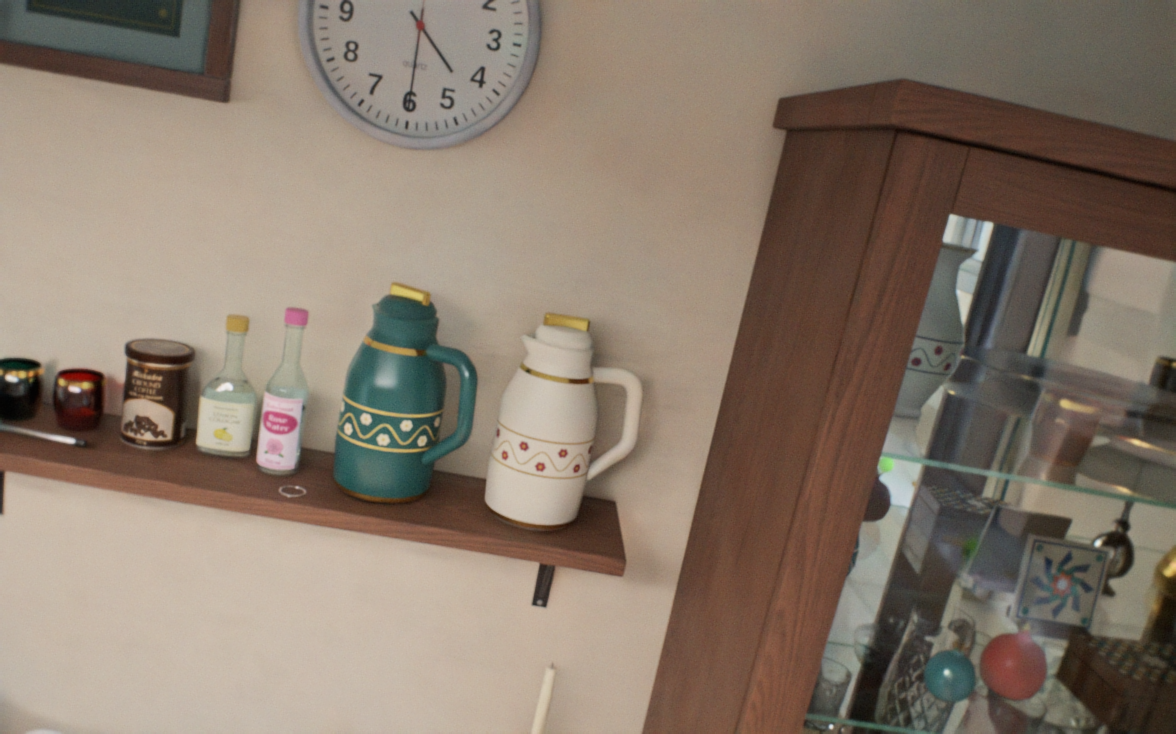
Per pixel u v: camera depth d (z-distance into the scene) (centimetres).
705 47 121.1
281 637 141.8
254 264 127.7
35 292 128.3
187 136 123.4
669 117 123.3
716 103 122.9
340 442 119.6
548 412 116.4
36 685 143.7
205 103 122.3
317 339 130.3
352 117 119.2
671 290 129.0
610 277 128.5
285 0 119.2
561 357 116.9
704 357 131.4
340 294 128.8
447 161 124.4
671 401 133.0
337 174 124.8
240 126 123.1
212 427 123.6
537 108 122.8
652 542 138.4
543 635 142.1
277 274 128.0
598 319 129.9
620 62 121.5
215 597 140.1
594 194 125.7
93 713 145.0
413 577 139.5
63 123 122.7
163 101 122.2
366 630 141.6
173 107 122.4
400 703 144.8
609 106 122.8
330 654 142.6
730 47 121.1
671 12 120.0
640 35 120.7
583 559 117.3
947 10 120.1
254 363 131.1
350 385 117.7
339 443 119.9
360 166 124.5
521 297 129.1
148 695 144.2
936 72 122.1
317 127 123.2
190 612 140.7
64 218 125.9
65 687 143.8
